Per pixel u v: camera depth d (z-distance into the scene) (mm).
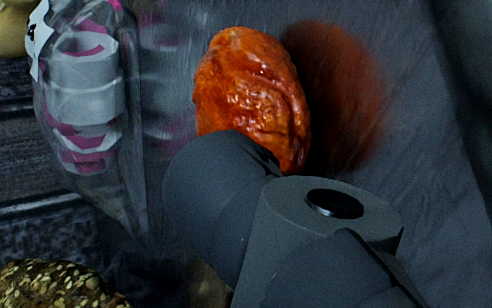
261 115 131
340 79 127
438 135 101
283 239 79
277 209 80
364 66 118
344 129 129
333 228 80
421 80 103
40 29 293
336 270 73
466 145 96
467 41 94
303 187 89
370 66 116
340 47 125
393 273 77
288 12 144
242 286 84
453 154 99
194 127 230
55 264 349
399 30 106
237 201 89
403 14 105
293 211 81
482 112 93
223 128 133
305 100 136
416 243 112
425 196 107
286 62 138
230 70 135
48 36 291
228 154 96
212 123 135
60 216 599
